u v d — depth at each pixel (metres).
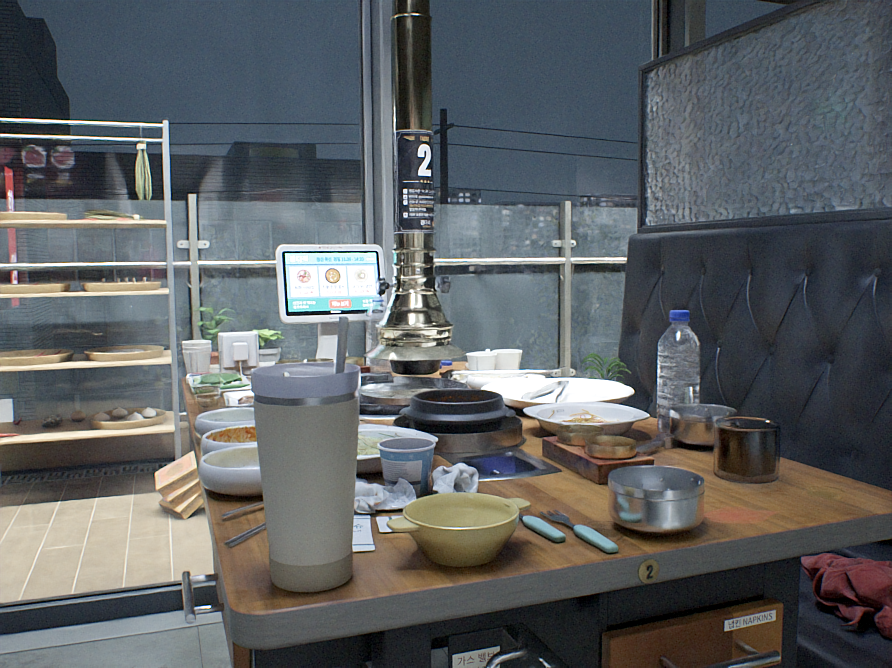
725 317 2.036
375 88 2.340
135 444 3.992
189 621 0.877
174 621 2.222
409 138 1.806
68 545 2.842
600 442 1.109
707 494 0.979
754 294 1.940
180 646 2.083
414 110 1.801
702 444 1.201
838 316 1.692
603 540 0.800
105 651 2.053
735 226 2.075
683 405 1.289
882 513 0.897
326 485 0.687
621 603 0.819
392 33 1.810
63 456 3.879
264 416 0.683
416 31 1.787
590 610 0.827
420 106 1.804
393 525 0.748
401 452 0.971
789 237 1.835
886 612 1.178
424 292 1.839
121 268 4.020
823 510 0.909
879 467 1.571
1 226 3.369
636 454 1.079
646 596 0.829
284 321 2.040
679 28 2.647
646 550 0.792
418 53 1.792
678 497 0.808
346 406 0.692
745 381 1.951
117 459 3.968
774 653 0.815
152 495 3.465
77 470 3.889
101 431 3.385
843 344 1.681
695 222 2.238
